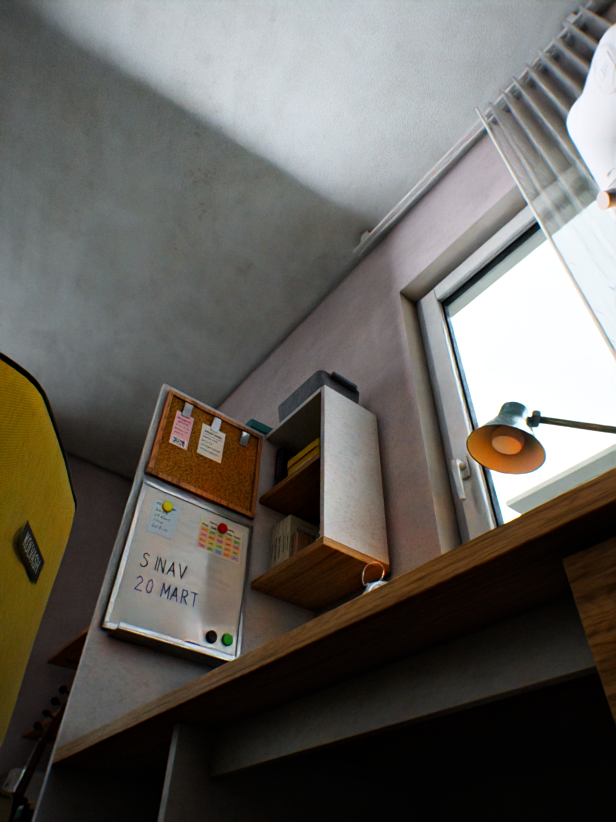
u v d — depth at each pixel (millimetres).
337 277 2634
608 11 1840
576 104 573
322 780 892
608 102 515
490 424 913
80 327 2904
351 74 2022
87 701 1130
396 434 1721
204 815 758
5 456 414
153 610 1314
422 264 2078
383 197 2347
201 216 2437
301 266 2599
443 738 821
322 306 2690
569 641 467
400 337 1966
